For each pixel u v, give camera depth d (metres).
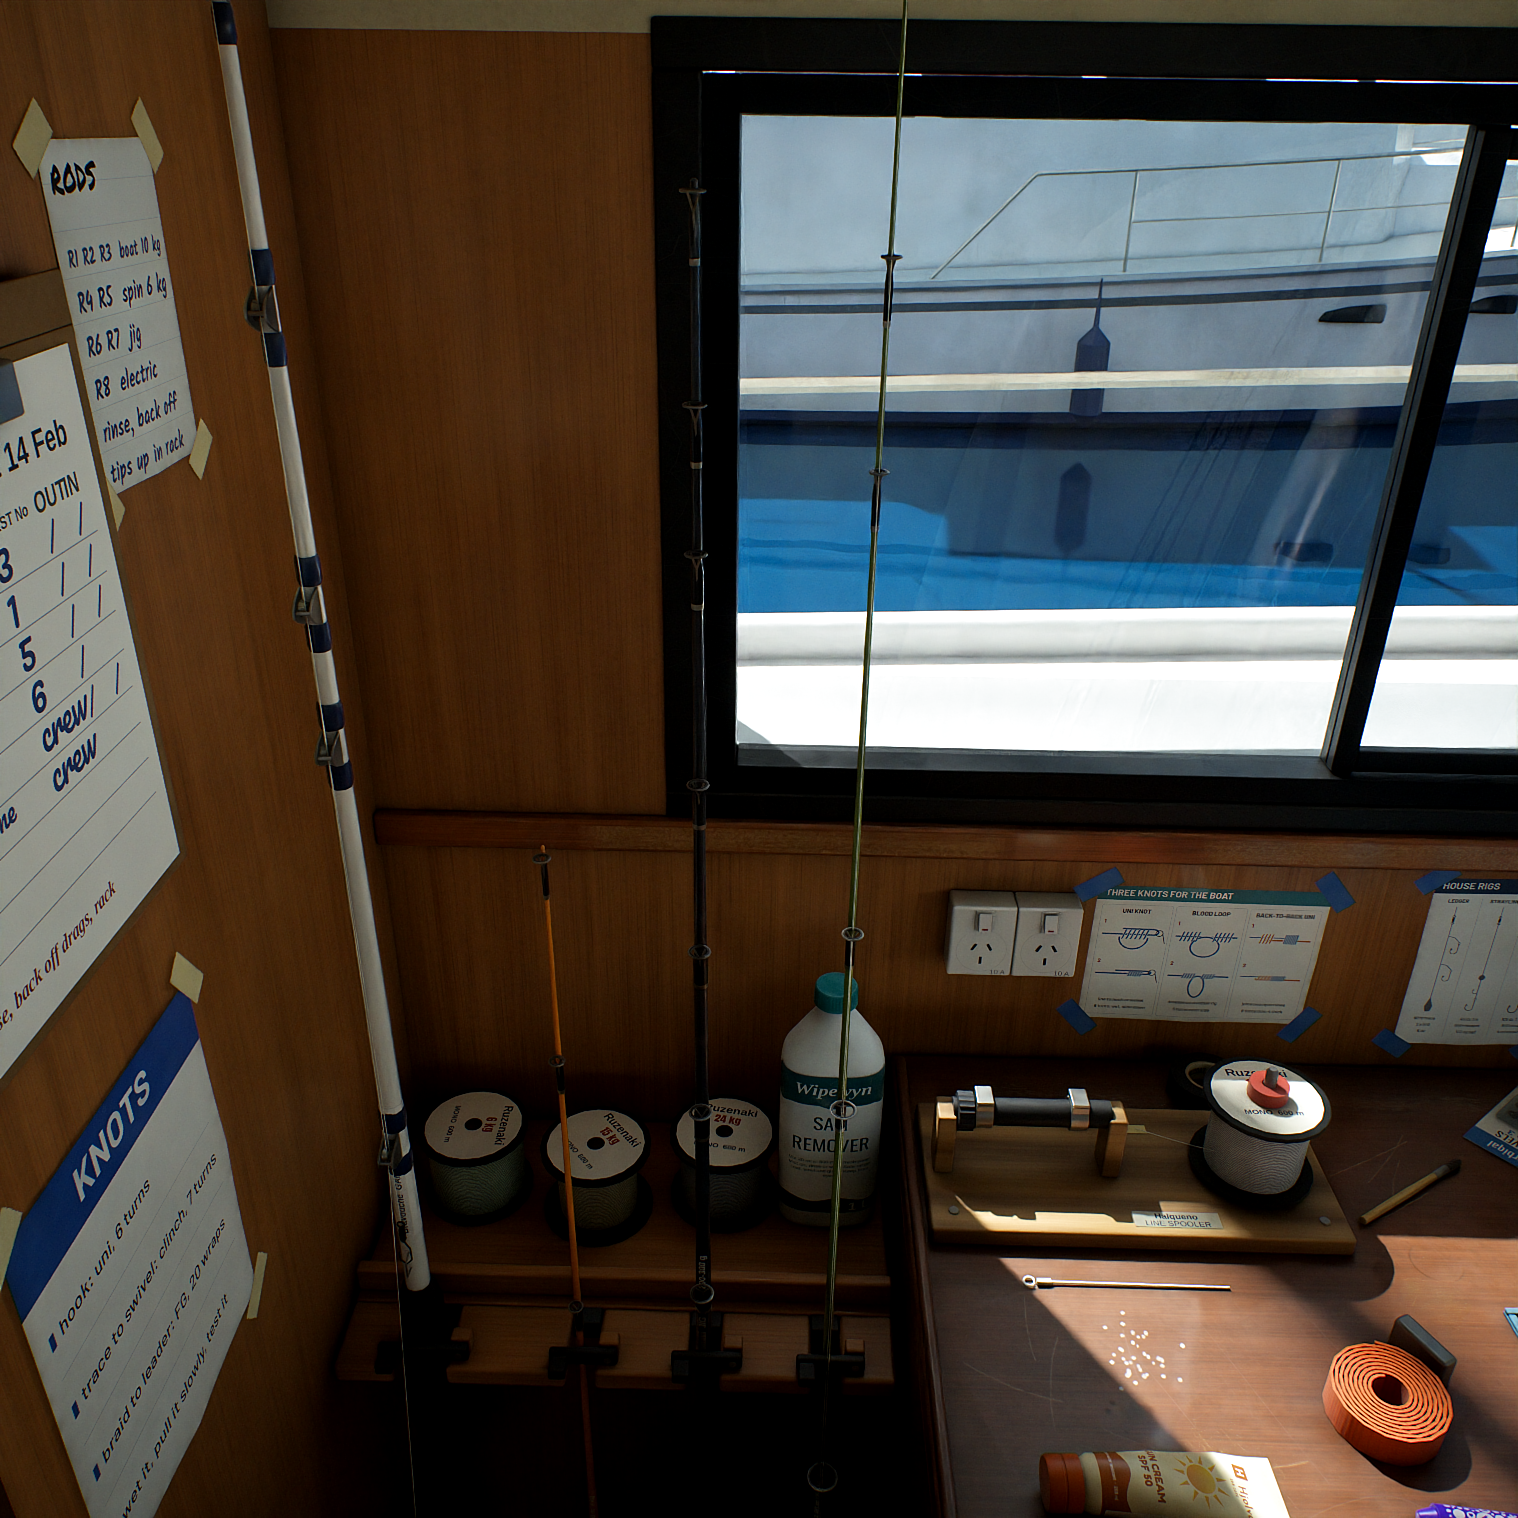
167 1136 0.769
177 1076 0.780
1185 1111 1.178
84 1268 0.678
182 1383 0.794
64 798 0.625
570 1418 1.538
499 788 1.152
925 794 1.143
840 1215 1.189
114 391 0.692
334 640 1.046
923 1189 1.115
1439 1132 1.184
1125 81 0.887
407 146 0.918
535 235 0.943
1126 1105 1.210
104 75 0.676
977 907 1.163
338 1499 1.105
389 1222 1.199
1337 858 1.148
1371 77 0.881
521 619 1.079
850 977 0.867
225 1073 0.855
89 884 0.650
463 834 1.159
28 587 0.591
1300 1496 0.877
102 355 0.679
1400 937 1.200
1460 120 0.893
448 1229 1.192
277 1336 0.958
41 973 0.609
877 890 1.191
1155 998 1.238
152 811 0.714
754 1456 1.561
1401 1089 1.235
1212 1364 0.966
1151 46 0.876
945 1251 1.057
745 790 1.146
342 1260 1.101
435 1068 1.300
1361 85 0.885
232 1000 0.864
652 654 1.090
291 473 0.743
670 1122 1.319
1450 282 0.950
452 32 0.886
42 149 0.620
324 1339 1.060
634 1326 1.102
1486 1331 0.995
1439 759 1.125
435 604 1.075
